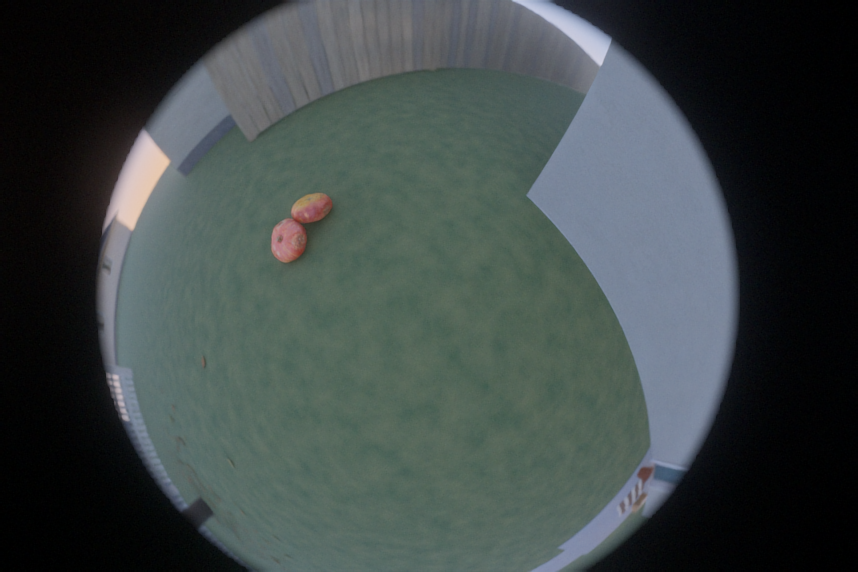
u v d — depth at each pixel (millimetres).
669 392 324
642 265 426
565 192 614
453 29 731
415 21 557
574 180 535
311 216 668
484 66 1474
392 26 583
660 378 409
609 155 325
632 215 378
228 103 497
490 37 865
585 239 662
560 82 1973
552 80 1908
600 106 211
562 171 557
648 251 372
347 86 1192
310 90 997
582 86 2090
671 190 158
